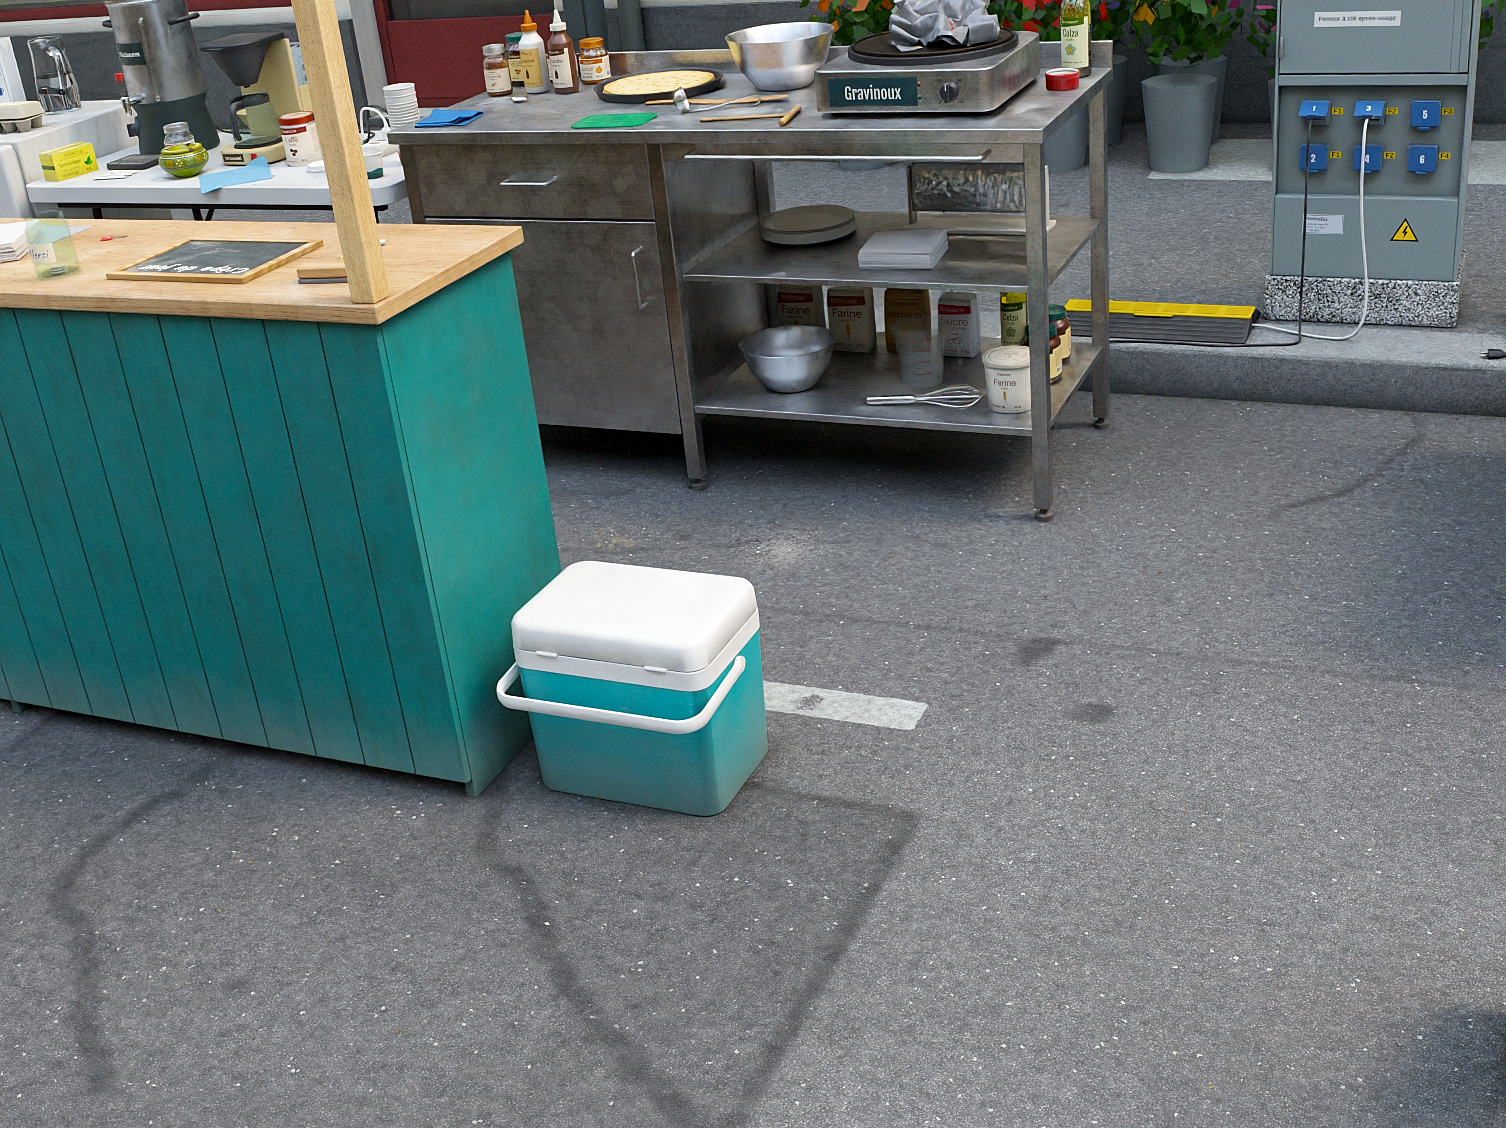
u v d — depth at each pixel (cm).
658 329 399.8
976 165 394.4
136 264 294.3
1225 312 443.5
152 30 460.8
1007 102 365.5
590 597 293.6
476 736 301.0
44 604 325.9
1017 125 344.8
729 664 286.2
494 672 304.4
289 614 299.2
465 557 292.3
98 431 298.4
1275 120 426.4
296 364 272.8
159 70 465.4
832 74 362.0
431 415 279.0
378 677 297.1
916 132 350.8
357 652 296.4
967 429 379.7
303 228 308.8
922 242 383.0
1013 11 653.1
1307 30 413.9
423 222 413.4
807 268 388.6
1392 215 425.1
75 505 309.6
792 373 400.7
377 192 415.1
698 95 405.8
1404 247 427.3
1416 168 417.6
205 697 318.5
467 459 289.9
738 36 407.8
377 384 267.8
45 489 311.0
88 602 320.2
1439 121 411.2
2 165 461.4
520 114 406.5
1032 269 356.1
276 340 272.3
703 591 291.5
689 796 289.7
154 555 306.8
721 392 412.7
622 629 282.0
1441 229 421.8
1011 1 595.4
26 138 467.1
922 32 367.1
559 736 295.5
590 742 293.2
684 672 277.5
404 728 300.2
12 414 305.7
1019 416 380.5
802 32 410.7
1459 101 410.3
